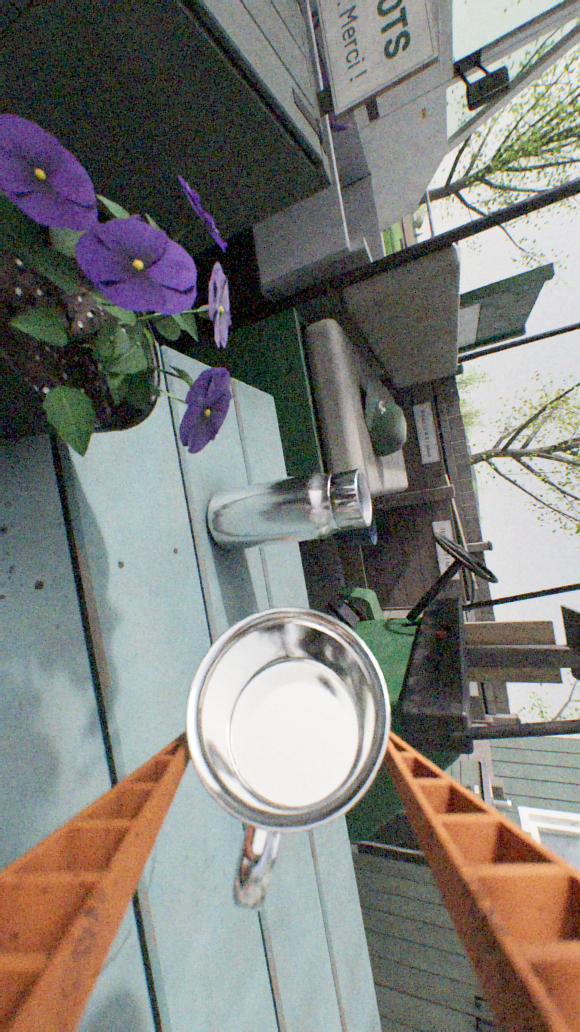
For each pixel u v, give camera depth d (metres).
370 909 1.896
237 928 0.410
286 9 0.719
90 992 0.066
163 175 0.727
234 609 0.495
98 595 0.318
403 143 2.897
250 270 1.175
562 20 2.267
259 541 0.454
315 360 1.100
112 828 0.090
